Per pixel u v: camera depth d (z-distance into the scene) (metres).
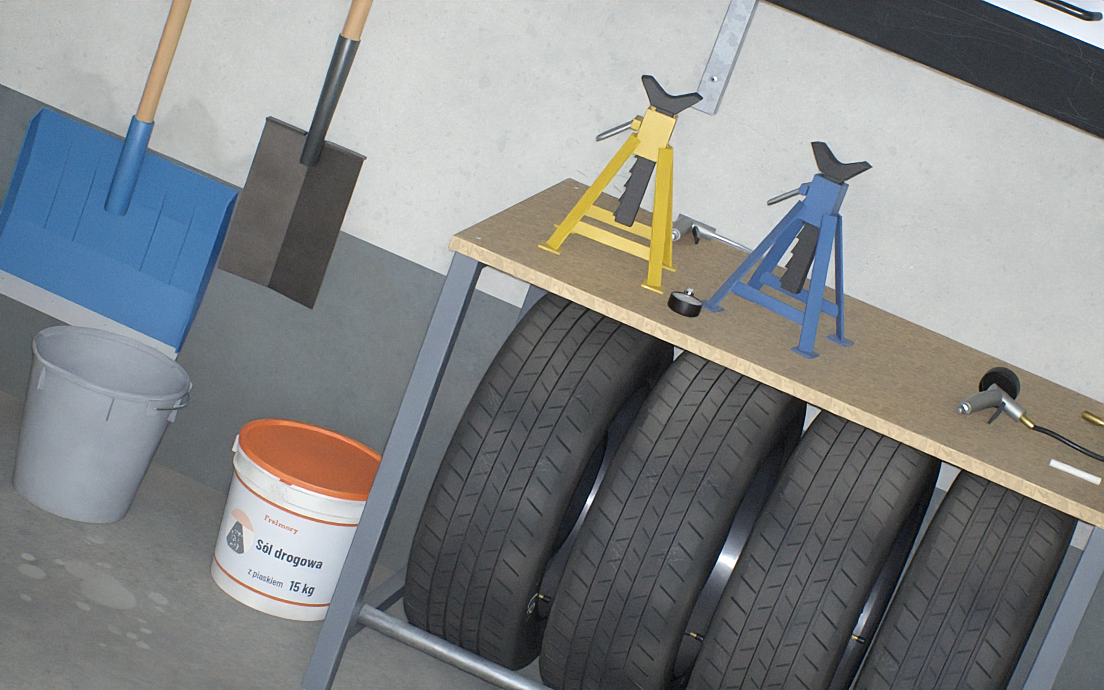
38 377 4.971
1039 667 4.350
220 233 5.191
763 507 4.484
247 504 4.901
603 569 4.486
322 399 5.266
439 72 5.080
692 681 4.513
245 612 4.914
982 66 4.010
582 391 4.548
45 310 5.299
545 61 5.021
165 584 4.908
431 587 4.617
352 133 5.149
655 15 4.948
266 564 4.904
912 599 4.400
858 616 4.441
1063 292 4.838
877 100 4.866
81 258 5.298
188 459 5.368
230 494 4.958
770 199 4.580
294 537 4.879
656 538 4.474
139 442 4.993
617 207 4.965
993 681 4.367
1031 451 4.441
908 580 4.420
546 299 4.695
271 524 4.880
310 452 4.983
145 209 5.257
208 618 4.842
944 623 4.391
